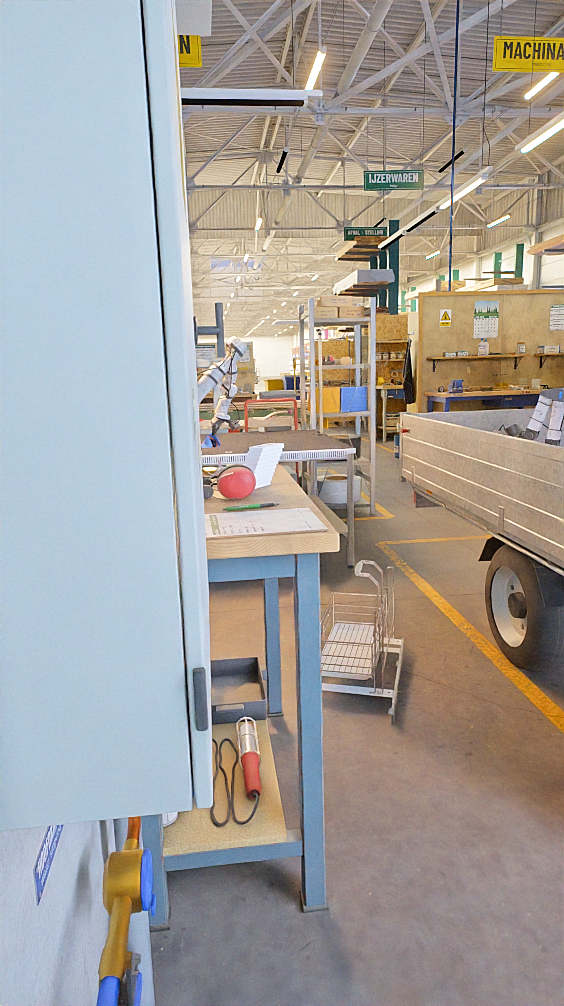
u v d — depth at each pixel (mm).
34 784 606
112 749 608
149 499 565
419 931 1421
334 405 5246
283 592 3569
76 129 502
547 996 1274
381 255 18620
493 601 2736
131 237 522
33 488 552
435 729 2190
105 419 548
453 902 1494
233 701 2015
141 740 609
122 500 563
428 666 2646
